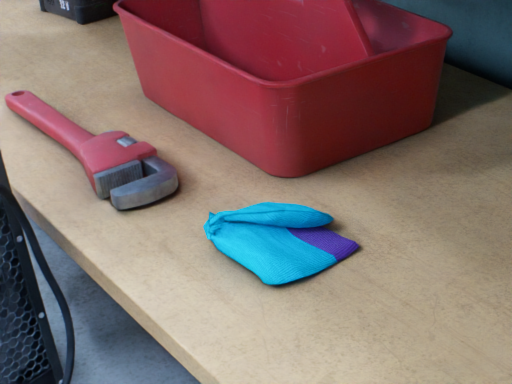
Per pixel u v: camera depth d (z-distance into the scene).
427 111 1.024
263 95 0.872
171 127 1.039
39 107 1.026
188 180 0.931
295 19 0.989
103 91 1.127
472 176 0.949
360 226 0.859
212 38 1.146
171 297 0.757
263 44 1.059
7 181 0.782
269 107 0.879
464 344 0.711
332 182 0.933
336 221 0.866
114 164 0.896
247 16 1.062
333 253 0.804
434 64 0.990
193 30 1.148
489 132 1.041
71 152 0.982
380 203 0.897
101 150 0.921
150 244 0.826
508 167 0.968
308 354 0.697
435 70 0.997
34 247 0.814
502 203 0.901
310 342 0.709
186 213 0.874
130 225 0.854
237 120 0.939
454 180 0.941
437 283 0.781
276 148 0.911
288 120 0.888
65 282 1.089
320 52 0.977
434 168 0.963
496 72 1.203
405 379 0.674
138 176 0.909
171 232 0.844
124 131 1.029
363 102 0.944
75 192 0.906
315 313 0.742
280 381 0.669
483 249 0.829
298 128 0.899
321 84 0.889
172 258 0.807
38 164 0.957
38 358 0.891
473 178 0.945
